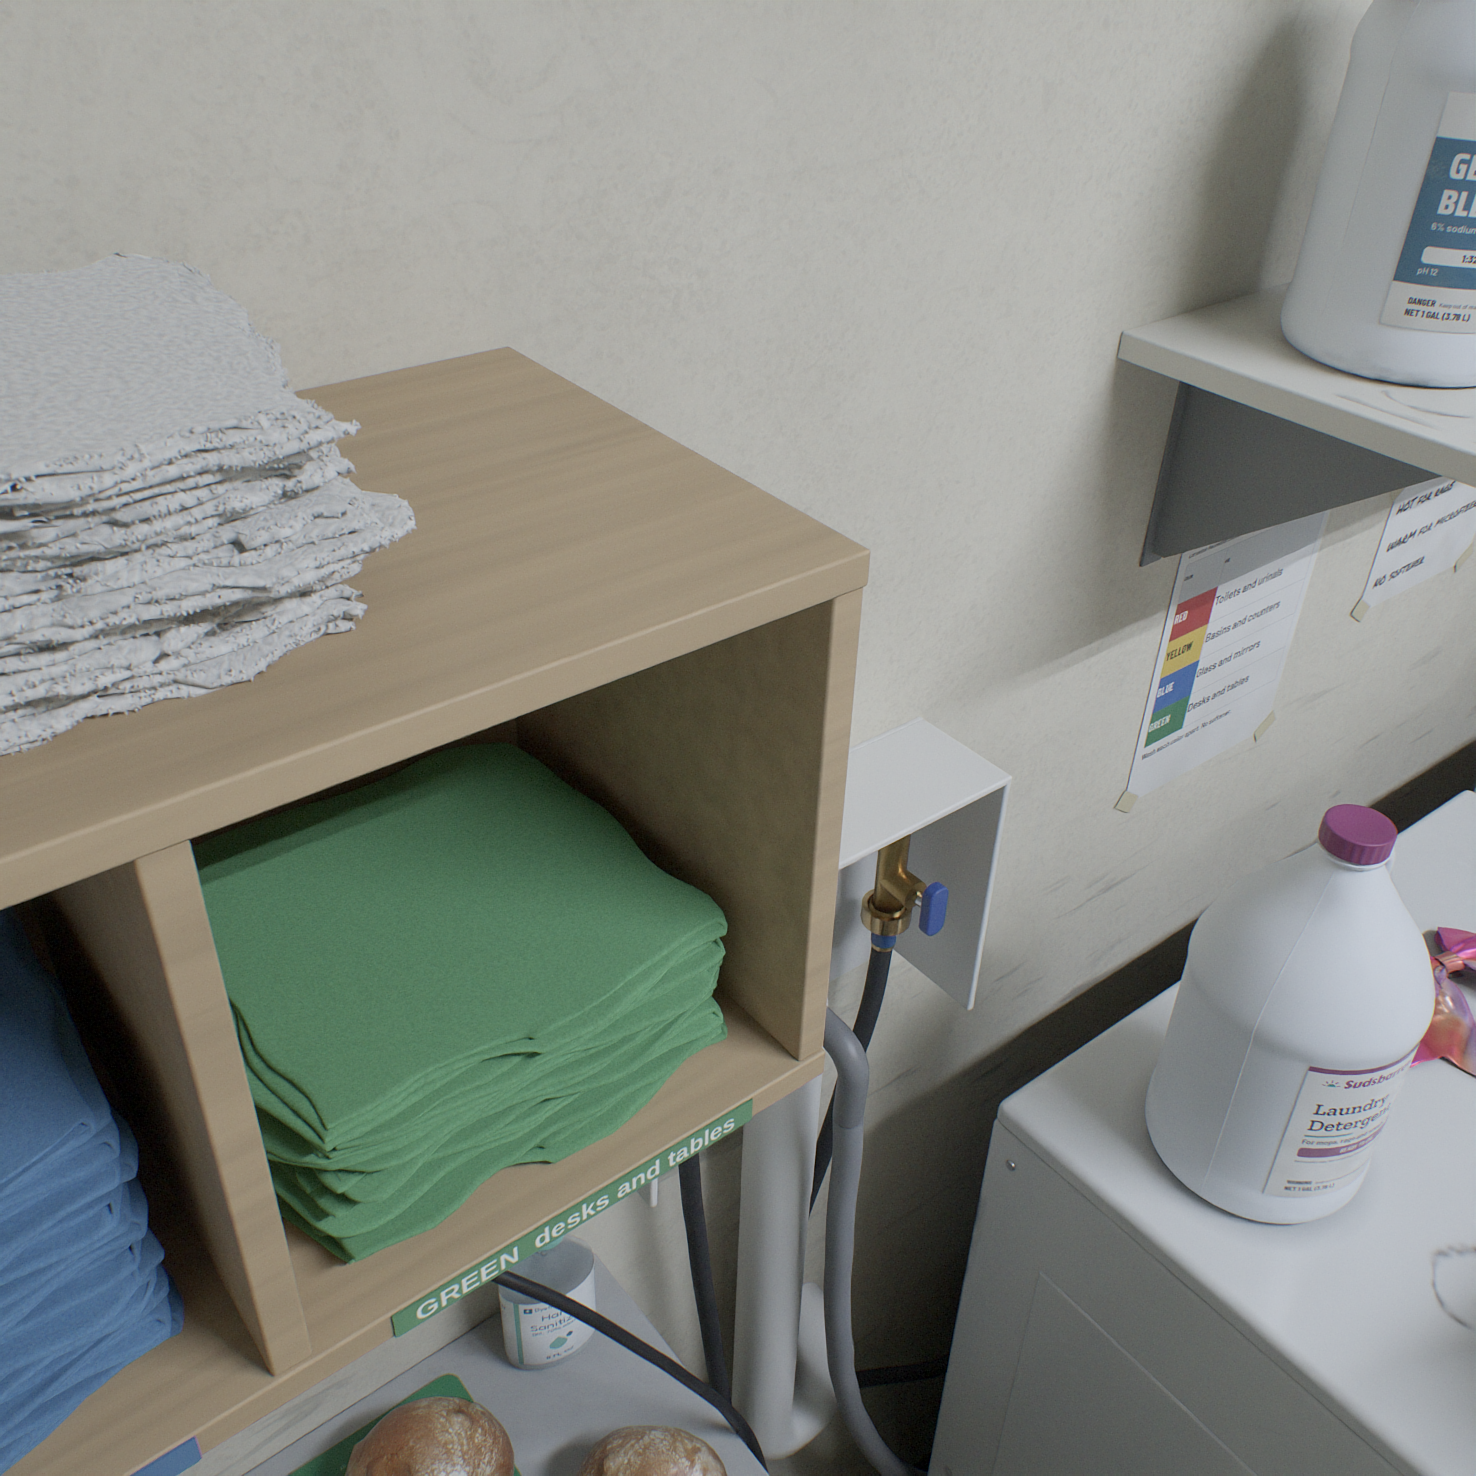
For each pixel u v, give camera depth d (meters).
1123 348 0.948
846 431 0.825
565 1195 0.576
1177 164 0.901
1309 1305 0.948
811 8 0.676
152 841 0.372
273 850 0.641
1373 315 0.855
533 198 0.631
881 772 0.950
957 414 0.880
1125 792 1.264
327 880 0.625
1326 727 1.485
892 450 0.858
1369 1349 0.924
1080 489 1.002
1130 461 1.025
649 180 0.664
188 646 0.412
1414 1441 0.875
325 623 0.437
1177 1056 0.991
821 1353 1.286
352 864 0.635
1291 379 0.877
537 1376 0.984
